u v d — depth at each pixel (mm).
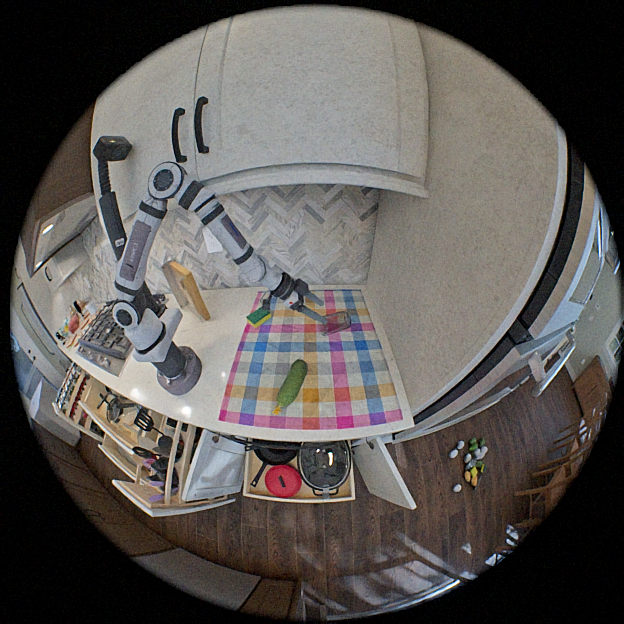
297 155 241
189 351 465
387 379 458
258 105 158
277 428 360
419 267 370
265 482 625
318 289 794
